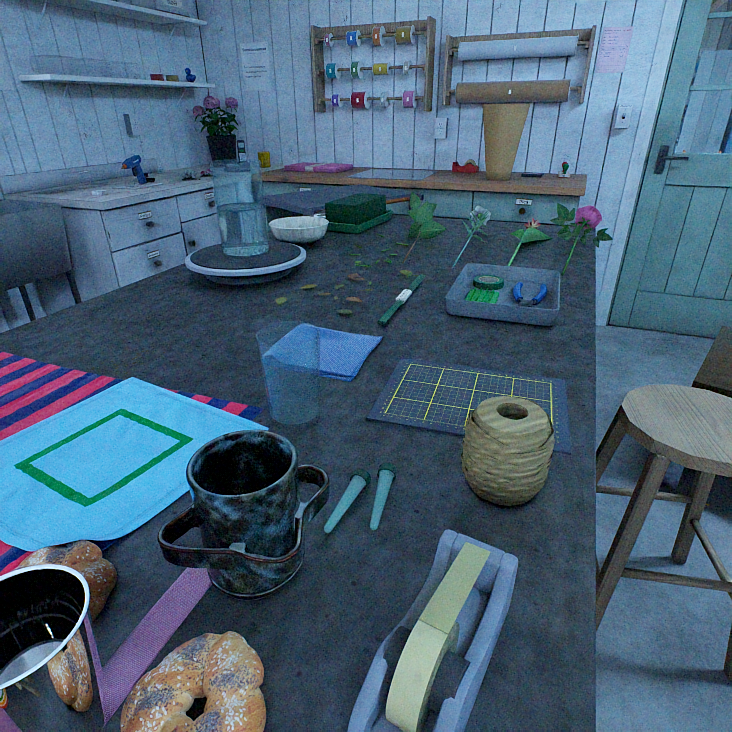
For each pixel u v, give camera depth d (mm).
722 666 1226
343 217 1535
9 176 2351
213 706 297
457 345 802
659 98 2541
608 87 2602
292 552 351
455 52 2801
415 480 512
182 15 2915
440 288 1057
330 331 831
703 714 1130
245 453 414
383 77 3004
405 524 458
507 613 376
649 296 2964
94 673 290
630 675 1209
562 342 808
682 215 2732
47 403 653
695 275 2834
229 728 284
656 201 2741
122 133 2905
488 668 339
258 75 3294
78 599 301
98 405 645
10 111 2328
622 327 3111
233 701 298
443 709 274
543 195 2446
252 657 326
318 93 3102
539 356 764
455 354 773
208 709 298
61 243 2113
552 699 321
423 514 469
